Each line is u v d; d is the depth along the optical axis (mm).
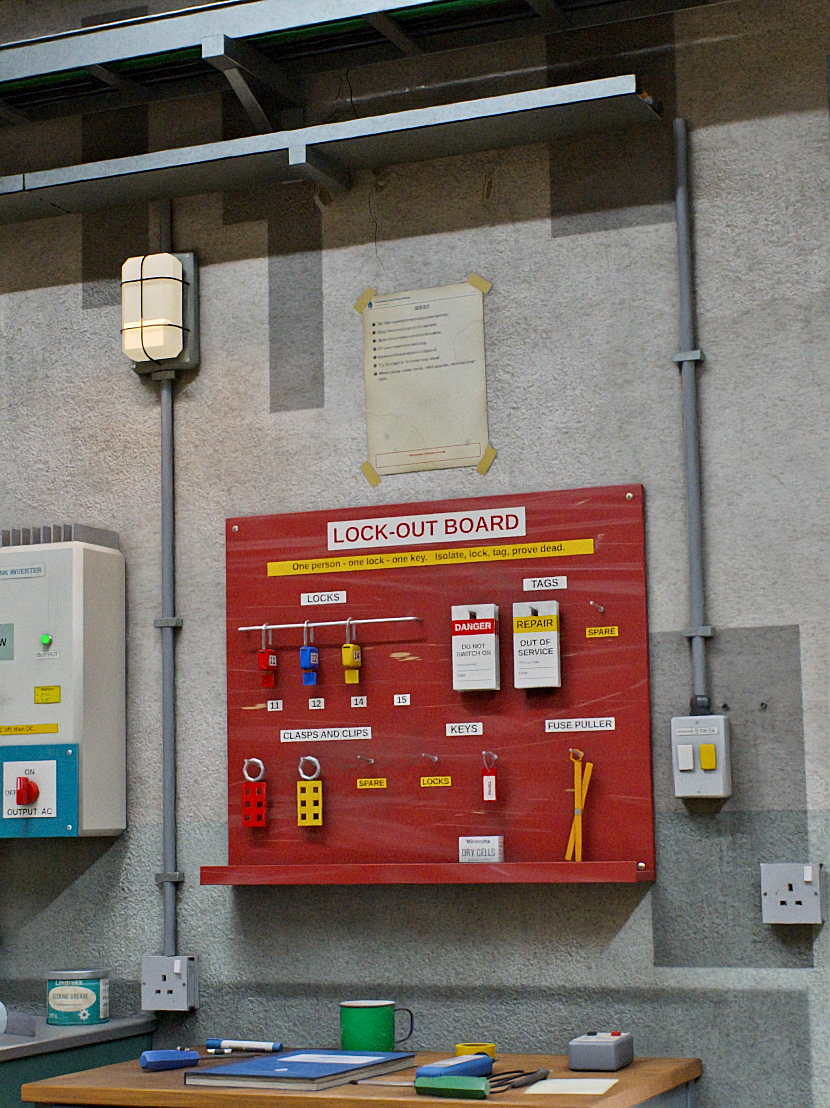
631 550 3194
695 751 3095
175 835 3469
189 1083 2890
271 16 3267
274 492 3463
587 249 3289
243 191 3546
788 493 3121
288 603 3416
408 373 3388
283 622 3416
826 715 3064
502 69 3379
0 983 3573
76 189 3527
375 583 3358
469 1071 2856
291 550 3424
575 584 3224
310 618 3397
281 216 3512
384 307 3417
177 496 3535
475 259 3363
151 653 3524
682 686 3154
